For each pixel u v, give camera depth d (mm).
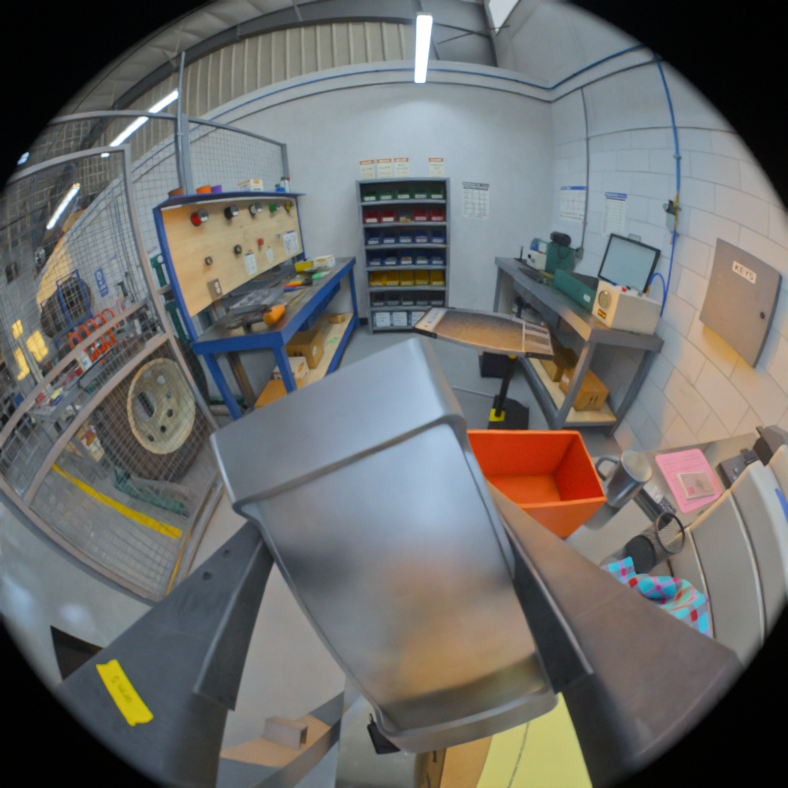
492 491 93
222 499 1501
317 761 103
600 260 1611
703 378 765
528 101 1261
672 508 320
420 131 1765
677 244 739
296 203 2309
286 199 2091
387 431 59
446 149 1885
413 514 68
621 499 366
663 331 1071
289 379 1424
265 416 62
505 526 74
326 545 69
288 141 1825
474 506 67
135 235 669
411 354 61
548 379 1957
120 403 1027
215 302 1476
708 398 731
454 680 58
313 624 65
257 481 60
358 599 66
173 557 1040
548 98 1147
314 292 1667
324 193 2291
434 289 2697
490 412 1999
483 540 66
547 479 462
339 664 62
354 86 1364
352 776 98
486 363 2243
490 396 2032
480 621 62
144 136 1973
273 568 1177
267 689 664
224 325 1393
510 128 1577
